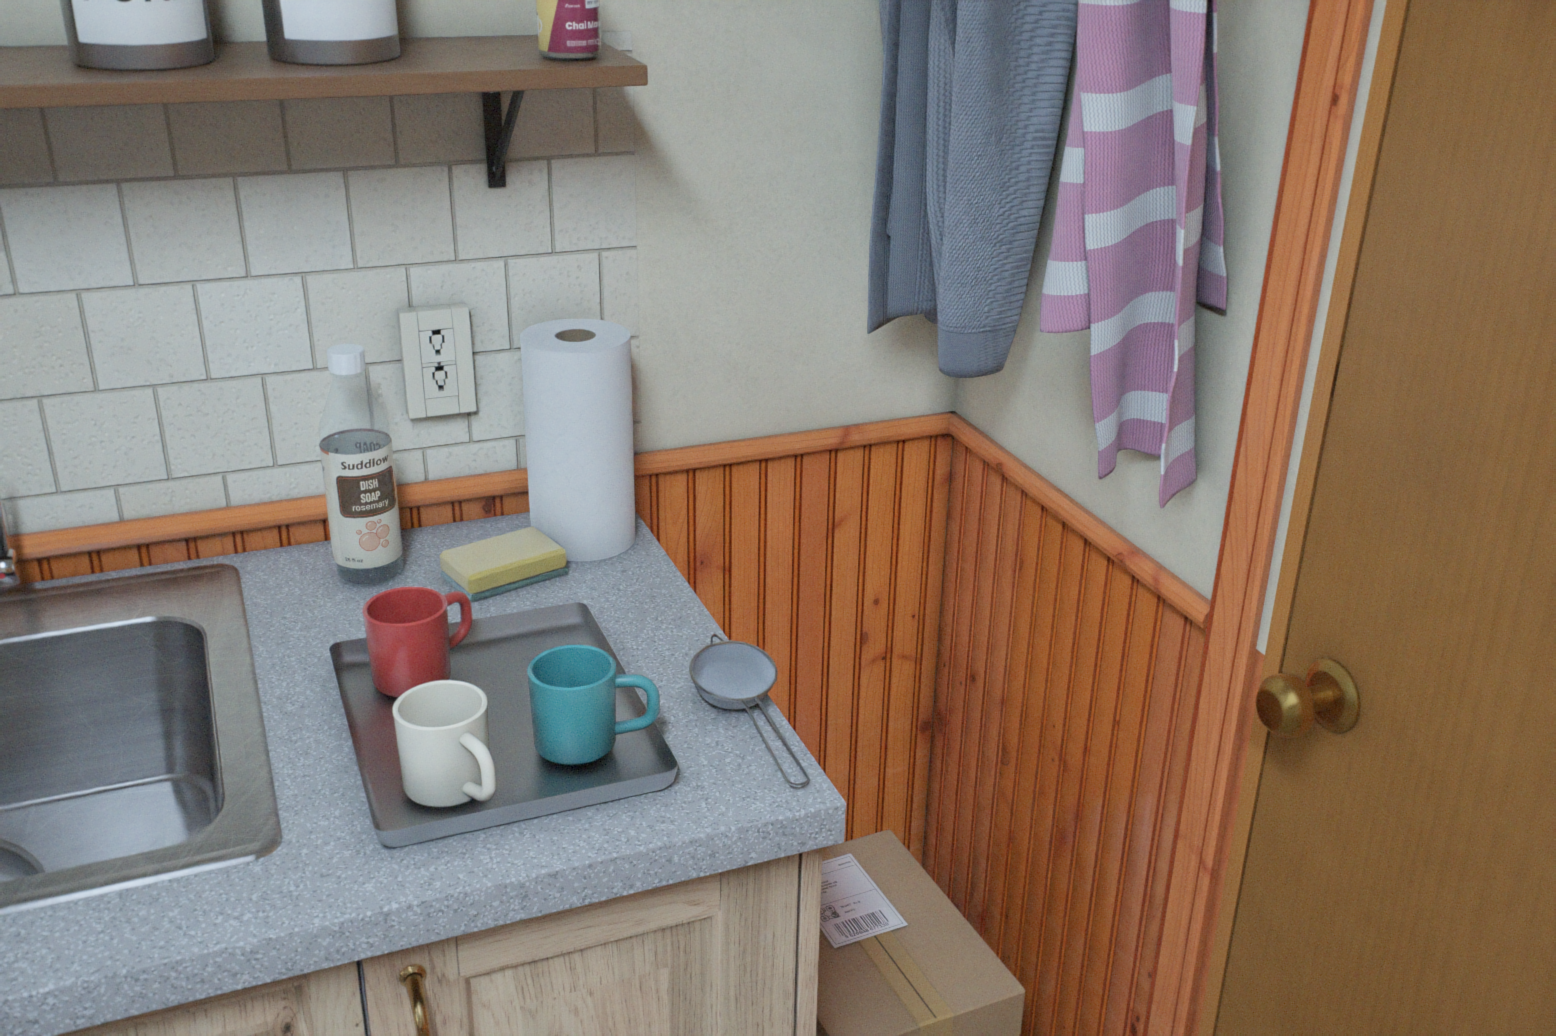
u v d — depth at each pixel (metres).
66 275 1.413
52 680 1.435
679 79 1.556
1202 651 1.425
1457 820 1.172
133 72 1.223
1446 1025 1.218
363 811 1.187
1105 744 1.638
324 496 1.587
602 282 1.613
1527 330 1.045
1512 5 1.020
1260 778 1.397
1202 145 1.255
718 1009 1.308
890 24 1.474
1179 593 1.446
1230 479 1.346
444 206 1.517
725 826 1.180
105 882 1.100
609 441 1.536
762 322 1.705
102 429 1.481
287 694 1.338
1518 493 1.072
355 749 1.239
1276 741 1.363
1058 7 1.449
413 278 1.535
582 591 1.522
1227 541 1.361
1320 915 1.342
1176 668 1.493
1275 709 1.251
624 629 1.455
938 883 2.107
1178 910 1.526
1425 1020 1.239
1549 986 1.113
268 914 1.078
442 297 1.554
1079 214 1.303
